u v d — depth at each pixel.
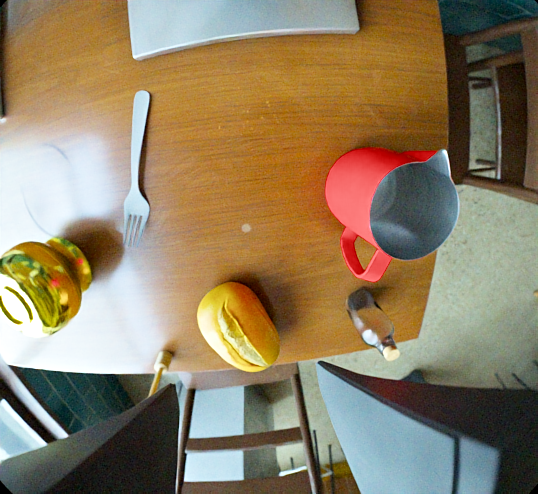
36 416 0.720
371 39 0.206
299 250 0.288
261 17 0.185
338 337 0.343
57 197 0.242
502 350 1.595
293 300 0.313
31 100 0.197
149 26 0.179
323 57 0.213
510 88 0.470
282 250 0.286
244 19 0.185
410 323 0.346
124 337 0.321
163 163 0.241
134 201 0.250
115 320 0.309
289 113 0.232
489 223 1.132
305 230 0.279
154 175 0.245
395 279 0.313
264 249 0.284
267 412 1.360
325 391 0.084
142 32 0.180
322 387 0.088
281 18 0.186
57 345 0.323
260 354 0.272
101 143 0.227
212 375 0.751
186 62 0.206
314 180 0.259
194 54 0.204
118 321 0.310
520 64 0.440
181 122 0.228
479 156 0.993
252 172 0.252
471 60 0.819
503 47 0.745
